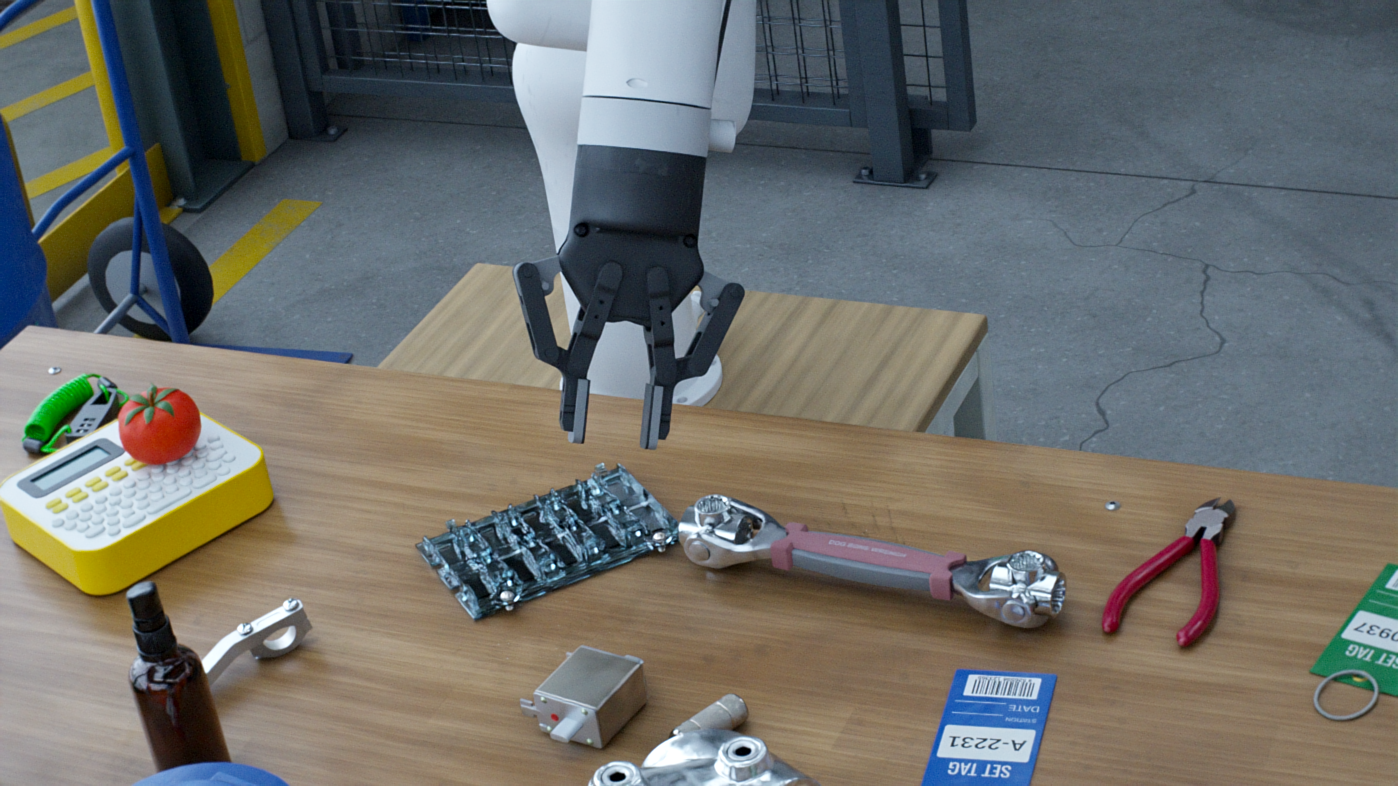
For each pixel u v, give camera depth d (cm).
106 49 350.7
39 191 708.6
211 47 420.4
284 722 156.8
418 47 466.0
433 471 179.6
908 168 396.2
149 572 172.0
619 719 151.8
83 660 164.8
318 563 171.4
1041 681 151.4
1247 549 160.1
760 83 434.5
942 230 382.5
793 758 148.3
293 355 372.4
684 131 148.8
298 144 436.4
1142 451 326.0
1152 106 409.9
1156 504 165.6
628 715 152.6
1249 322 349.7
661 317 150.9
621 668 152.5
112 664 164.1
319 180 423.2
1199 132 400.2
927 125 395.8
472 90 419.4
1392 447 319.6
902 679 153.4
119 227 372.8
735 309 152.2
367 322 379.6
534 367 208.6
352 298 386.6
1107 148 399.1
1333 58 417.7
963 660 154.2
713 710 150.0
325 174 424.9
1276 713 146.1
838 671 154.8
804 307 211.7
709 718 149.5
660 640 159.7
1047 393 340.5
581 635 161.1
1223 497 165.3
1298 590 155.8
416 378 190.9
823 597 161.5
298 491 179.4
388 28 464.6
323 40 429.5
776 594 162.4
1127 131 403.3
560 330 213.3
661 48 147.9
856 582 162.4
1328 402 330.3
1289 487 165.3
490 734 153.6
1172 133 400.9
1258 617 154.1
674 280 151.5
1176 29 434.1
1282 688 148.0
